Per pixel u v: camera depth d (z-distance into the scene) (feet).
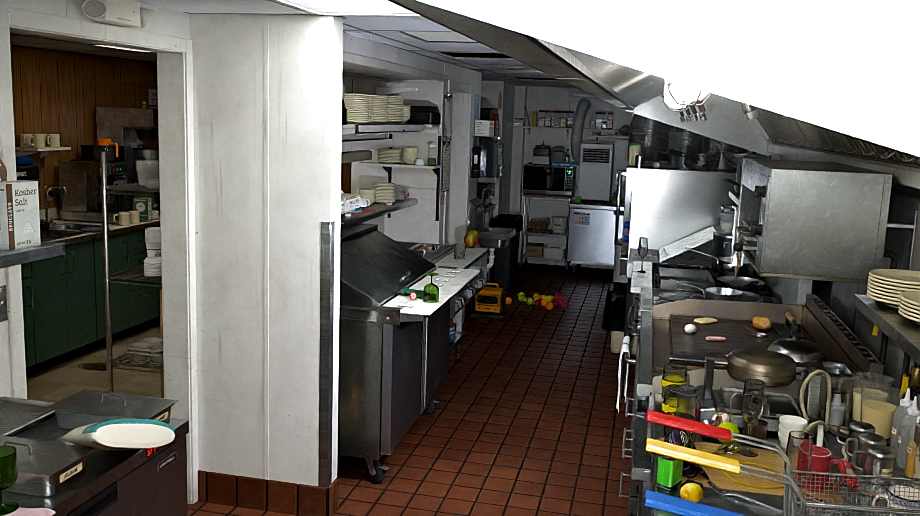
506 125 32.905
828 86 1.578
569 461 15.125
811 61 1.578
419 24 12.244
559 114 34.525
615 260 29.575
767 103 1.606
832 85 1.576
